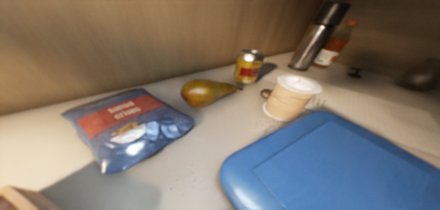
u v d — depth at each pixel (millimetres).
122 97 257
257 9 434
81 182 167
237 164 137
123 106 237
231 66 518
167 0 276
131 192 163
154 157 201
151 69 352
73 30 226
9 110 243
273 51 670
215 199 165
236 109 309
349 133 184
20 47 205
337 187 125
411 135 288
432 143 274
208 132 248
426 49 502
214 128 257
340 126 194
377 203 117
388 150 169
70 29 223
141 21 273
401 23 515
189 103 272
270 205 111
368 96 416
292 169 135
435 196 128
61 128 227
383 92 450
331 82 479
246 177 127
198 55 413
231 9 378
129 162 178
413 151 254
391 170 144
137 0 249
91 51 257
